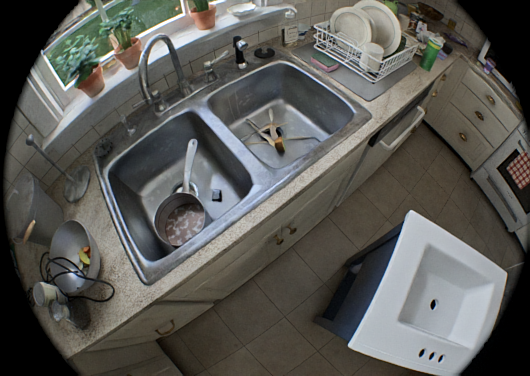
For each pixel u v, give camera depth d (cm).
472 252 58.5
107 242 55.1
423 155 171.9
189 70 80.9
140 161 75.3
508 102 87.2
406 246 62.1
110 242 55.1
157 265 52.5
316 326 122.8
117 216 58.2
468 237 138.4
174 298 69.9
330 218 152.1
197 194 82.8
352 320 68.3
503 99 91.9
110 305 47.3
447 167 166.5
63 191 62.8
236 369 111.5
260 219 57.4
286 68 85.7
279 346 118.2
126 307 47.5
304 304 129.3
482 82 101.2
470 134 137.3
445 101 144.9
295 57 85.7
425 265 69.0
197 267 52.6
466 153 151.1
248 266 96.8
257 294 132.9
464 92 121.6
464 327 53.0
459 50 104.5
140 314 49.8
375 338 51.1
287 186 61.0
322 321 102.9
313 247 144.4
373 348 49.8
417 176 163.4
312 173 62.4
